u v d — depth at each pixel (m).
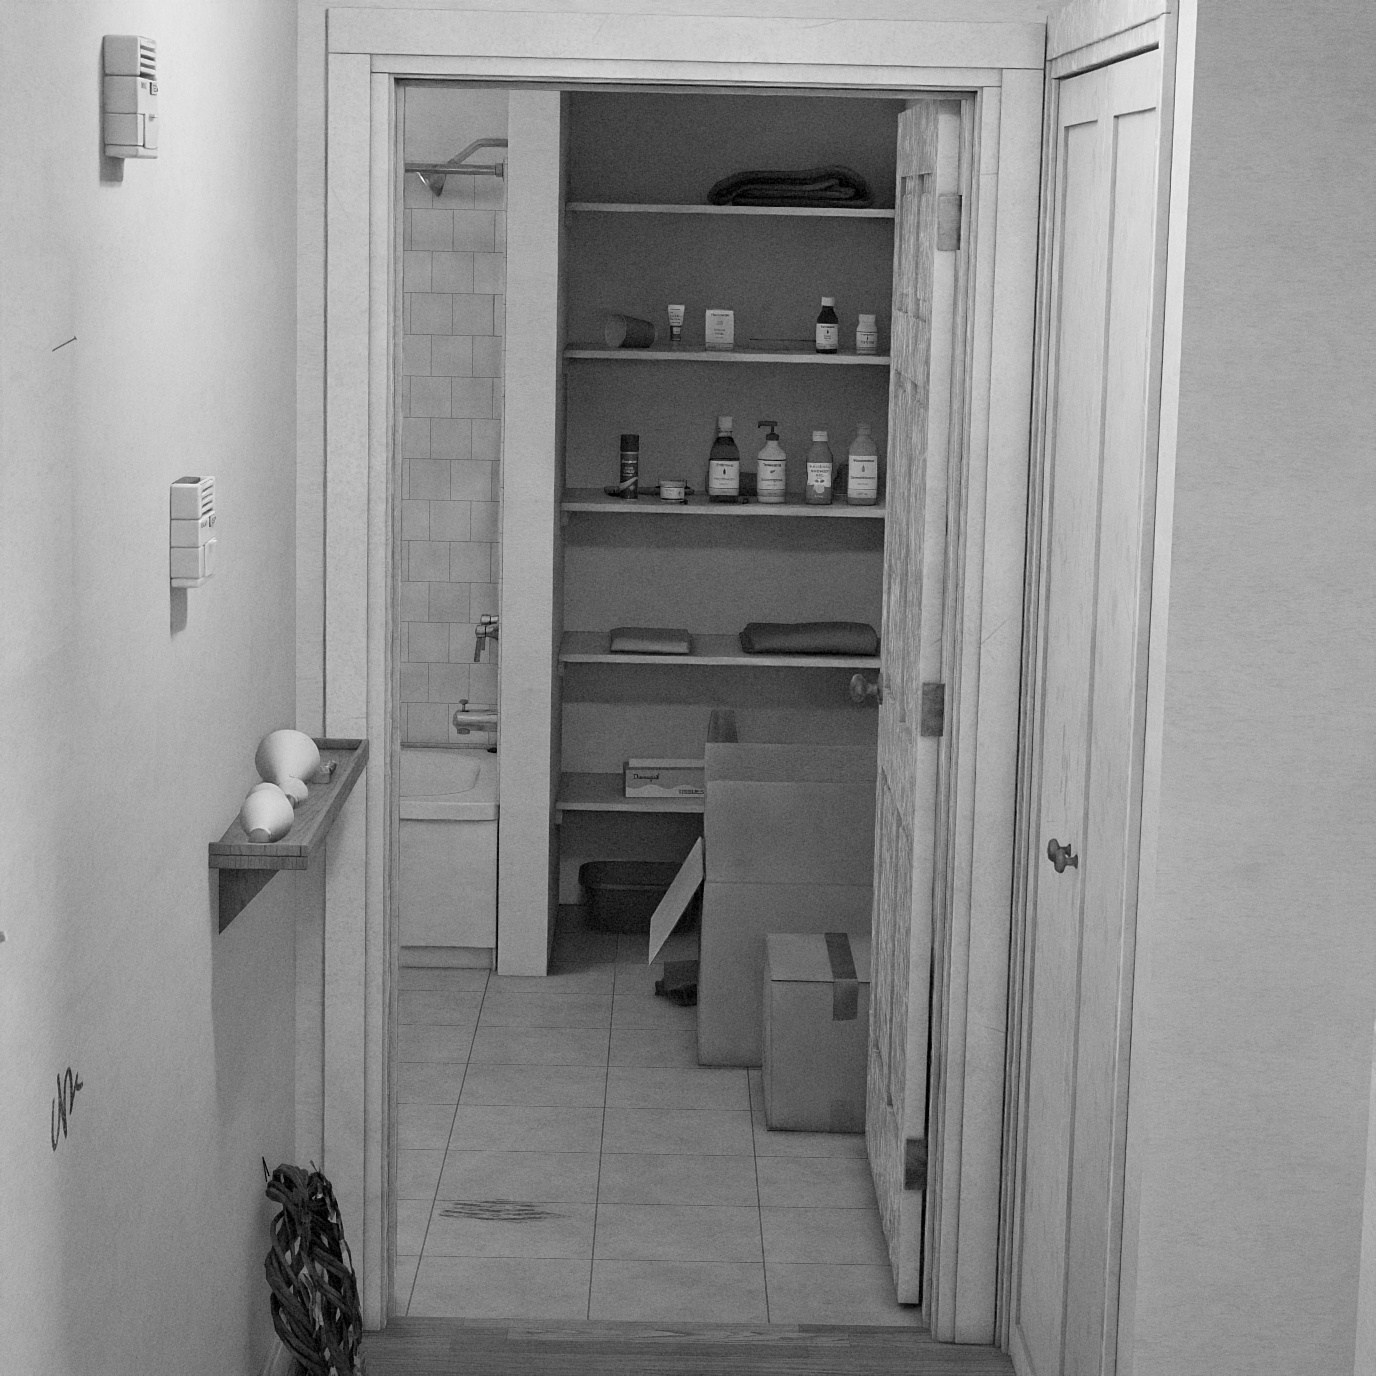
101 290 3.115
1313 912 3.581
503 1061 6.575
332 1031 4.899
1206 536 3.511
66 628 2.971
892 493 5.716
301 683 4.829
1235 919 3.582
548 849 7.262
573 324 7.842
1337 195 3.451
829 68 4.672
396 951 4.948
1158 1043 3.605
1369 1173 2.474
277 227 4.485
